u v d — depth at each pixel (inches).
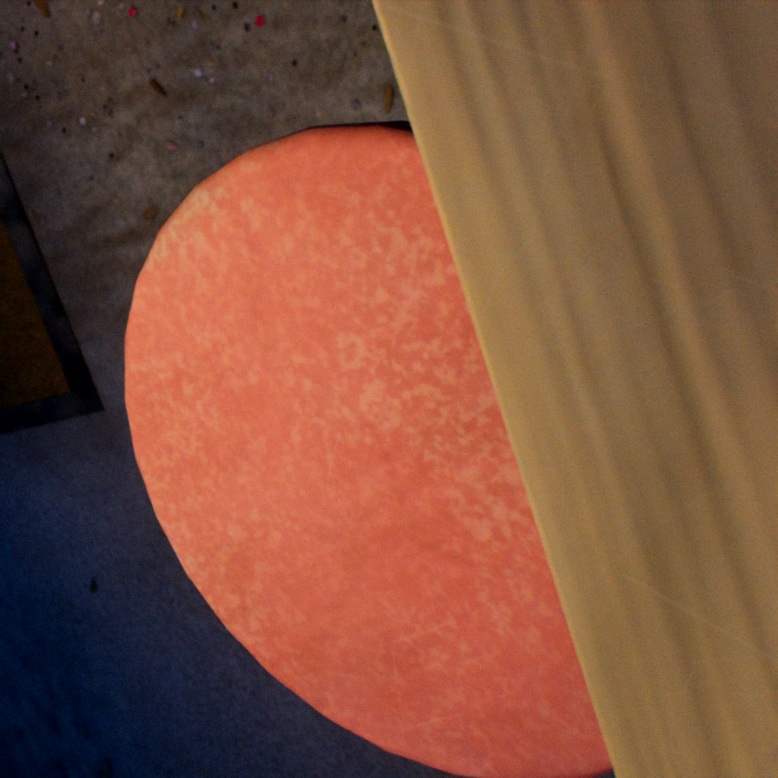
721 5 5.37
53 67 49.64
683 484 6.18
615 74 5.78
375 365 20.92
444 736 22.39
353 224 20.30
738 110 5.46
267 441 23.20
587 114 5.93
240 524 24.38
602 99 5.86
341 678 23.76
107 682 60.35
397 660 22.63
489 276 6.56
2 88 52.15
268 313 22.18
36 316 54.75
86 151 49.83
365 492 21.97
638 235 5.94
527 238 6.34
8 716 67.86
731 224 5.63
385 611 22.48
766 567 6.01
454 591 21.25
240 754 55.00
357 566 22.62
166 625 55.78
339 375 21.53
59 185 51.57
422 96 6.51
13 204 53.74
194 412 24.29
